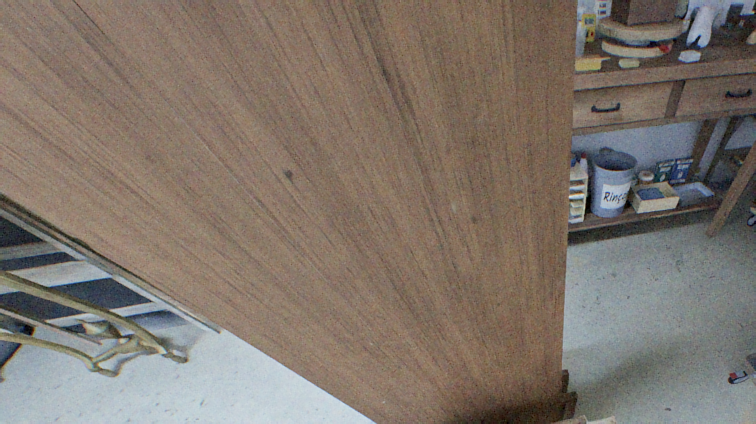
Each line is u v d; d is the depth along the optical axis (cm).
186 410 129.5
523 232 31.2
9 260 113.2
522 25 18.7
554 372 59.9
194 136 19.0
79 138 17.8
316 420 126.9
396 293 33.4
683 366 141.0
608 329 153.2
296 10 16.1
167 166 19.8
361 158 22.2
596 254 185.7
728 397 132.1
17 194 19.1
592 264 180.6
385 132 21.3
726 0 134.9
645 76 106.0
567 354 144.9
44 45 15.0
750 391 133.7
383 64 18.5
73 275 110.9
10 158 17.8
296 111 19.3
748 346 147.2
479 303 38.1
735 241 192.3
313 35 16.9
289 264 27.5
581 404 130.5
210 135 19.1
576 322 155.8
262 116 19.1
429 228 28.1
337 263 28.6
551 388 66.0
